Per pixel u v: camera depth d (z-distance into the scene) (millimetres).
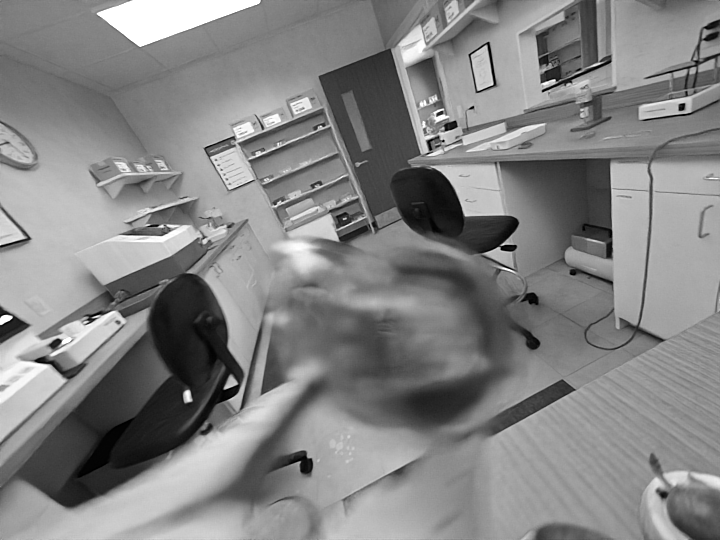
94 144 2456
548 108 1796
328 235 2412
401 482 1095
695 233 870
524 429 306
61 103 2290
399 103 3598
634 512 225
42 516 683
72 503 1238
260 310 2758
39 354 910
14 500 651
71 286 1678
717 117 856
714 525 167
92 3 1840
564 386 1183
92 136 2478
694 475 202
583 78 3873
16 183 1637
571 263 1708
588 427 286
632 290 1150
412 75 8631
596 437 276
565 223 1852
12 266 1426
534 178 1688
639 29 1246
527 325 1545
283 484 1270
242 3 2447
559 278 1777
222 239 2768
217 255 2361
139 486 56
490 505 261
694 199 836
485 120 2411
